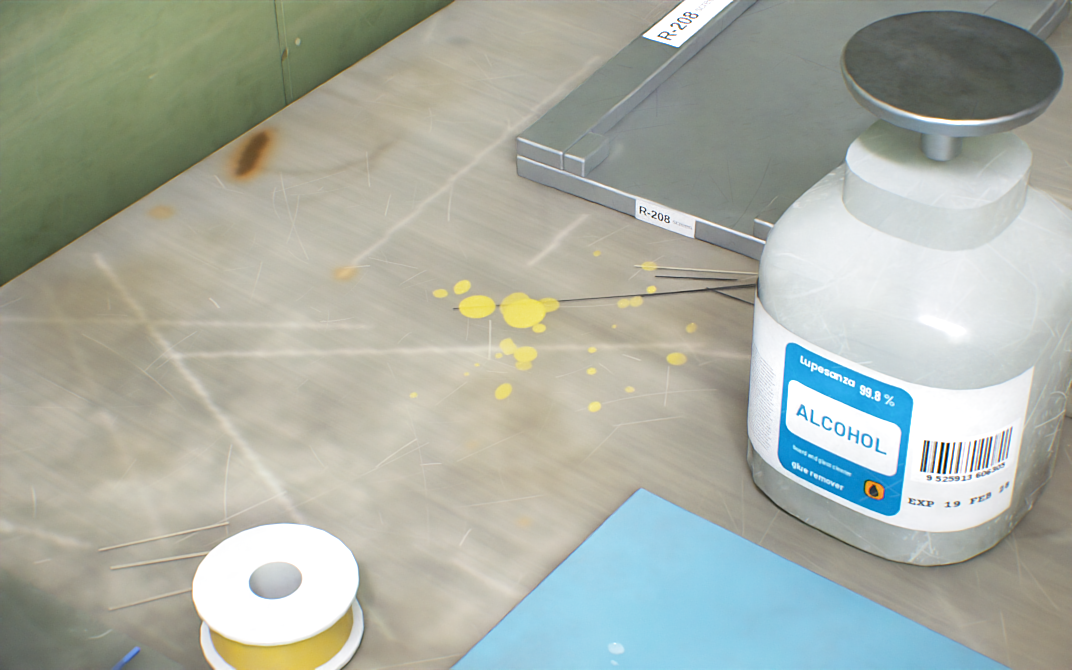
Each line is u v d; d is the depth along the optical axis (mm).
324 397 570
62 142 643
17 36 611
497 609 505
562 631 494
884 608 499
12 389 575
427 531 527
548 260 620
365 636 498
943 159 477
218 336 593
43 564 520
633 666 485
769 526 527
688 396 568
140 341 592
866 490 502
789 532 525
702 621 496
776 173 642
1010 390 478
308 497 538
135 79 659
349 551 495
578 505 534
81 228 664
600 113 658
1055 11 718
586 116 657
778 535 524
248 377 578
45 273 619
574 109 660
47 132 636
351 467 547
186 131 688
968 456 486
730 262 618
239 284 613
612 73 678
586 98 666
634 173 643
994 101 454
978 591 507
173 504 537
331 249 627
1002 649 492
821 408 496
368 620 502
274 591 498
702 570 510
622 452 550
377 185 654
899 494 497
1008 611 501
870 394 484
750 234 616
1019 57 469
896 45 474
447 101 694
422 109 690
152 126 674
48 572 517
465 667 486
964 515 499
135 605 508
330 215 641
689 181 639
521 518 530
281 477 544
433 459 549
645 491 533
